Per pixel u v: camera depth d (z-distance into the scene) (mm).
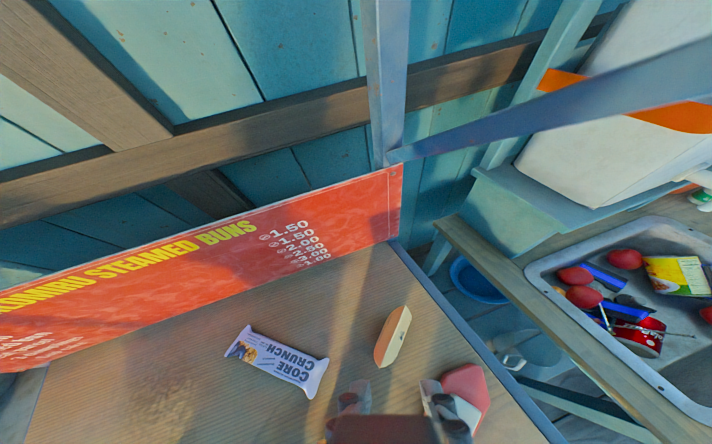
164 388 361
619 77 72
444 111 467
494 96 481
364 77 342
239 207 436
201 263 308
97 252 459
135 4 217
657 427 333
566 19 238
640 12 221
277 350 363
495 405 302
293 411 323
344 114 346
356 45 312
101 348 414
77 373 391
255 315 419
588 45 275
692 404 341
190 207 446
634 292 548
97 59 221
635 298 504
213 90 297
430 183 690
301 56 300
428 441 65
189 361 382
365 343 368
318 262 447
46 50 196
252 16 252
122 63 247
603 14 398
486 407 284
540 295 468
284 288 447
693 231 511
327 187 268
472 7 322
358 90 322
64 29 197
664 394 351
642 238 580
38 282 234
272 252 350
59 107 230
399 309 254
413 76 334
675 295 534
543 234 406
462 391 297
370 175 277
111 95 236
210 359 380
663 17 211
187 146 304
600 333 411
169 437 321
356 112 351
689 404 341
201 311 437
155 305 361
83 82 221
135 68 254
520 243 468
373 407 315
